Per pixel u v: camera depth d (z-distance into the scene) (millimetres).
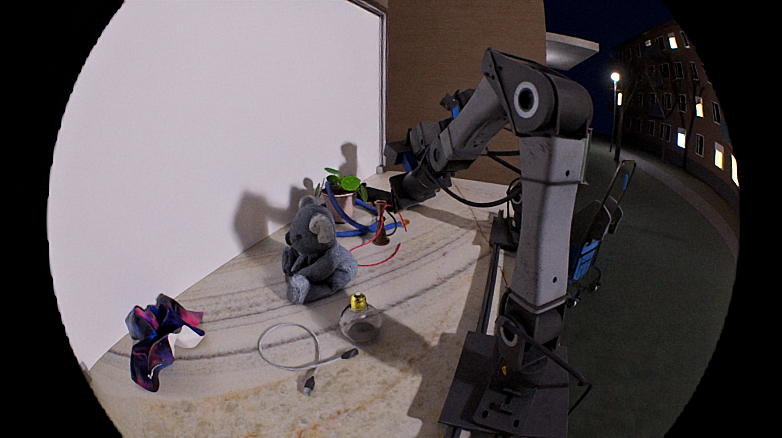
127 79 309
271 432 290
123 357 314
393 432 312
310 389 365
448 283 640
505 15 1264
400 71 1657
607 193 1259
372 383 393
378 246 799
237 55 580
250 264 694
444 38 1468
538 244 273
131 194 398
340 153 1168
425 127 551
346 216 831
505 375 326
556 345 311
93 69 186
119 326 357
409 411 345
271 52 687
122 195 375
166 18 331
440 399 363
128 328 354
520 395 318
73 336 175
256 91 683
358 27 1072
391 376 407
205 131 561
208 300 542
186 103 486
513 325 300
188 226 562
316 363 424
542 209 262
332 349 456
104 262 334
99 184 309
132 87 331
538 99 224
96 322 287
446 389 380
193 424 259
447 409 322
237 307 535
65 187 204
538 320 289
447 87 1592
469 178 1763
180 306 436
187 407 285
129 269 403
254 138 723
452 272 680
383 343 474
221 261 676
